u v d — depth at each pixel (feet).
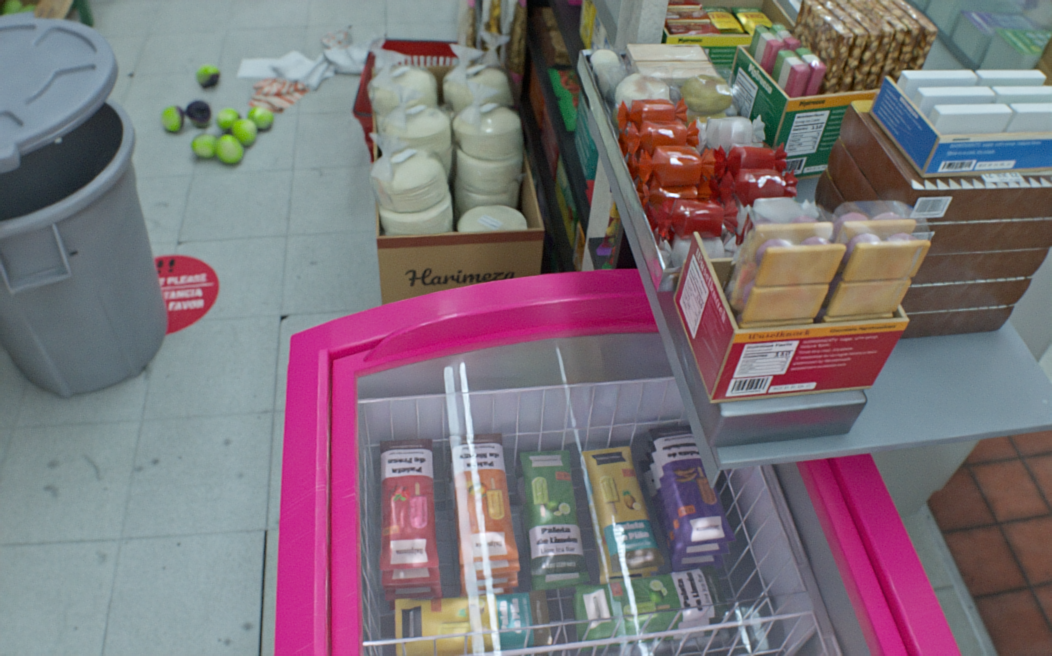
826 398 2.214
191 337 6.673
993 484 6.083
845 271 1.930
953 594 5.442
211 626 5.053
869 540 2.693
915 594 2.547
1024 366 2.537
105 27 10.113
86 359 5.901
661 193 2.604
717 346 2.104
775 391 2.184
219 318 6.832
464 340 3.235
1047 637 5.227
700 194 2.674
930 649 2.419
